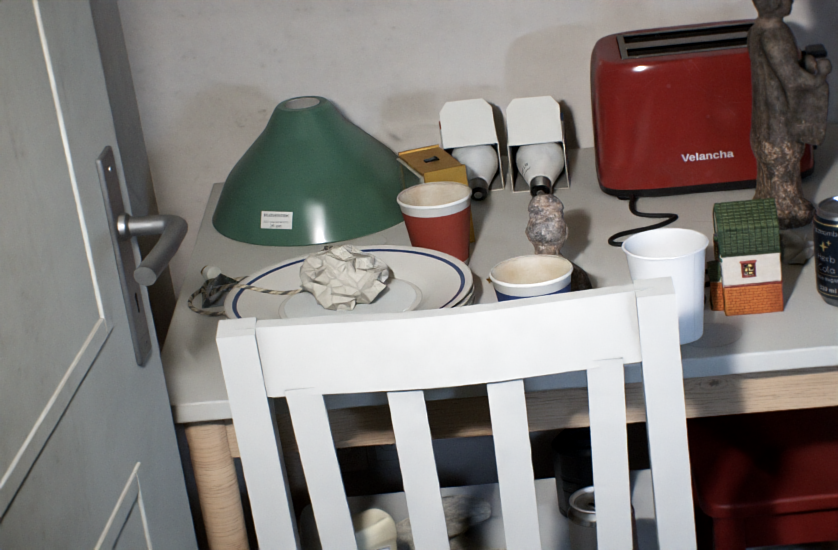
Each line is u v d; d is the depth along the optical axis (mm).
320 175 2703
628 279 2487
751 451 2659
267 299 2453
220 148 2950
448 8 2865
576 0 2858
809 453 2639
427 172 2592
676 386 2061
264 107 2925
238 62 2899
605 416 2078
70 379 1786
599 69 2672
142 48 2893
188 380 2359
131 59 2900
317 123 2725
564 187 2782
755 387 2333
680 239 2327
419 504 2129
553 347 2035
